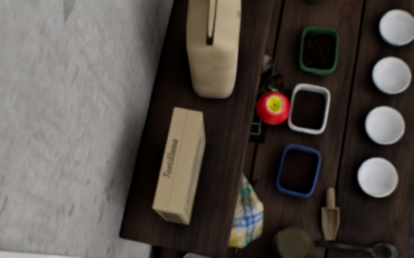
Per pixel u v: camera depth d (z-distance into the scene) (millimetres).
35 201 463
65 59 470
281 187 1329
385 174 1371
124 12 633
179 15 927
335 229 1345
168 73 905
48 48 427
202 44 684
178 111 709
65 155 519
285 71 1444
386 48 1454
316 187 1377
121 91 693
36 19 394
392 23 1460
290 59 1451
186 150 698
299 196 1373
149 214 856
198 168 827
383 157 1391
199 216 854
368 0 1484
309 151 1362
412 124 1408
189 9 710
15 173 410
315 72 1417
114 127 692
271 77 1419
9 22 354
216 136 881
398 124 1385
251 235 1278
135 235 849
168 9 909
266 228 1357
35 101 422
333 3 1484
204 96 884
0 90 360
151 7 774
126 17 647
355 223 1357
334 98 1426
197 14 696
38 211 475
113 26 599
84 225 638
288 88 1434
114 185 757
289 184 1355
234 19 701
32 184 449
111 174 726
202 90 855
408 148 1395
